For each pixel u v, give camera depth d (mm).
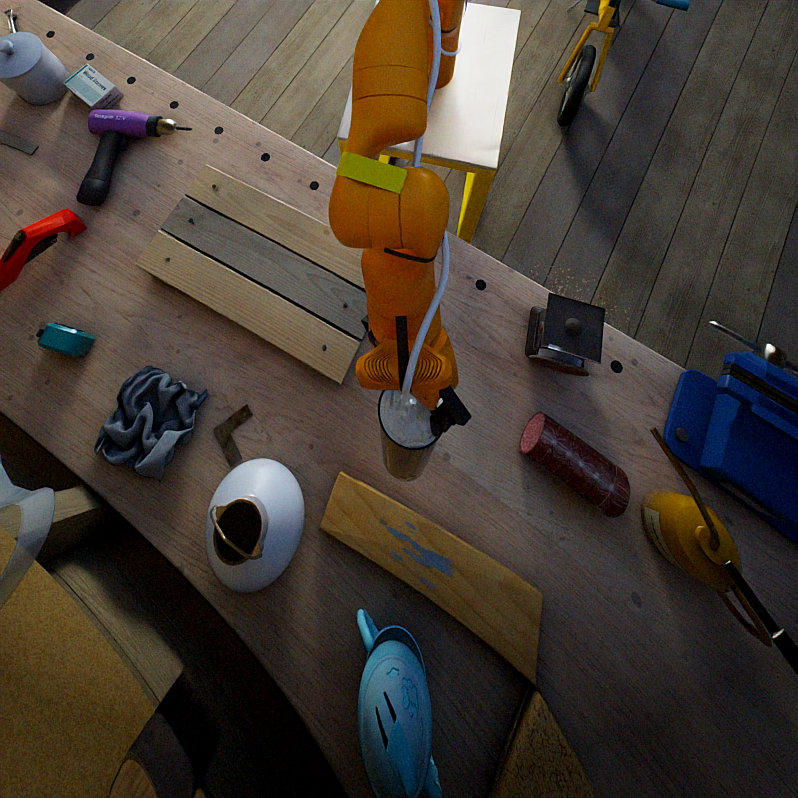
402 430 696
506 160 2115
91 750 569
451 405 626
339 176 497
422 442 697
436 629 844
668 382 963
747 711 826
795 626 852
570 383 967
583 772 781
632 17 2380
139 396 971
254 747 854
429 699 751
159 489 930
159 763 507
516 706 819
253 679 946
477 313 1022
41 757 543
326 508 879
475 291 1039
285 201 1135
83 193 1115
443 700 822
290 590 868
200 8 2514
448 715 818
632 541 877
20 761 533
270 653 845
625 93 2220
